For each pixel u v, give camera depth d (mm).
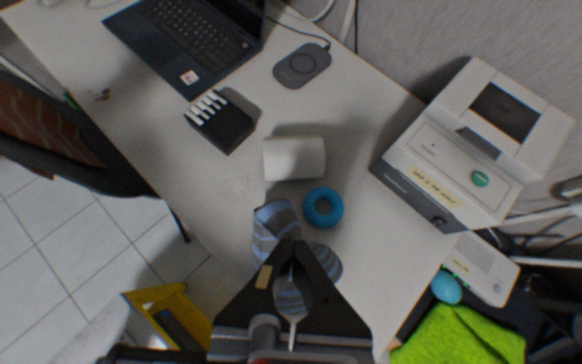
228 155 468
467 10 410
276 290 167
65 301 1006
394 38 532
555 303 496
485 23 405
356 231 434
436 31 465
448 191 353
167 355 117
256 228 350
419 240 435
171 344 610
